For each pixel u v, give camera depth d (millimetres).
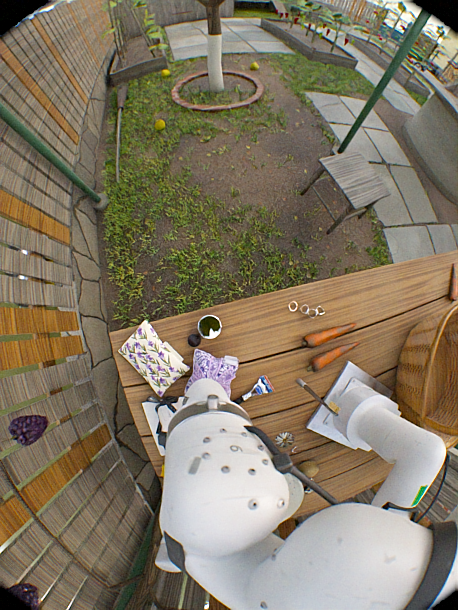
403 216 1232
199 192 1234
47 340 674
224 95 1278
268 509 80
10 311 499
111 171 1252
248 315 462
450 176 1020
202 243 1227
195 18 1330
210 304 1215
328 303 462
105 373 1042
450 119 604
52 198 779
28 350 557
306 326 461
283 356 459
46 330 680
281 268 1221
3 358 430
